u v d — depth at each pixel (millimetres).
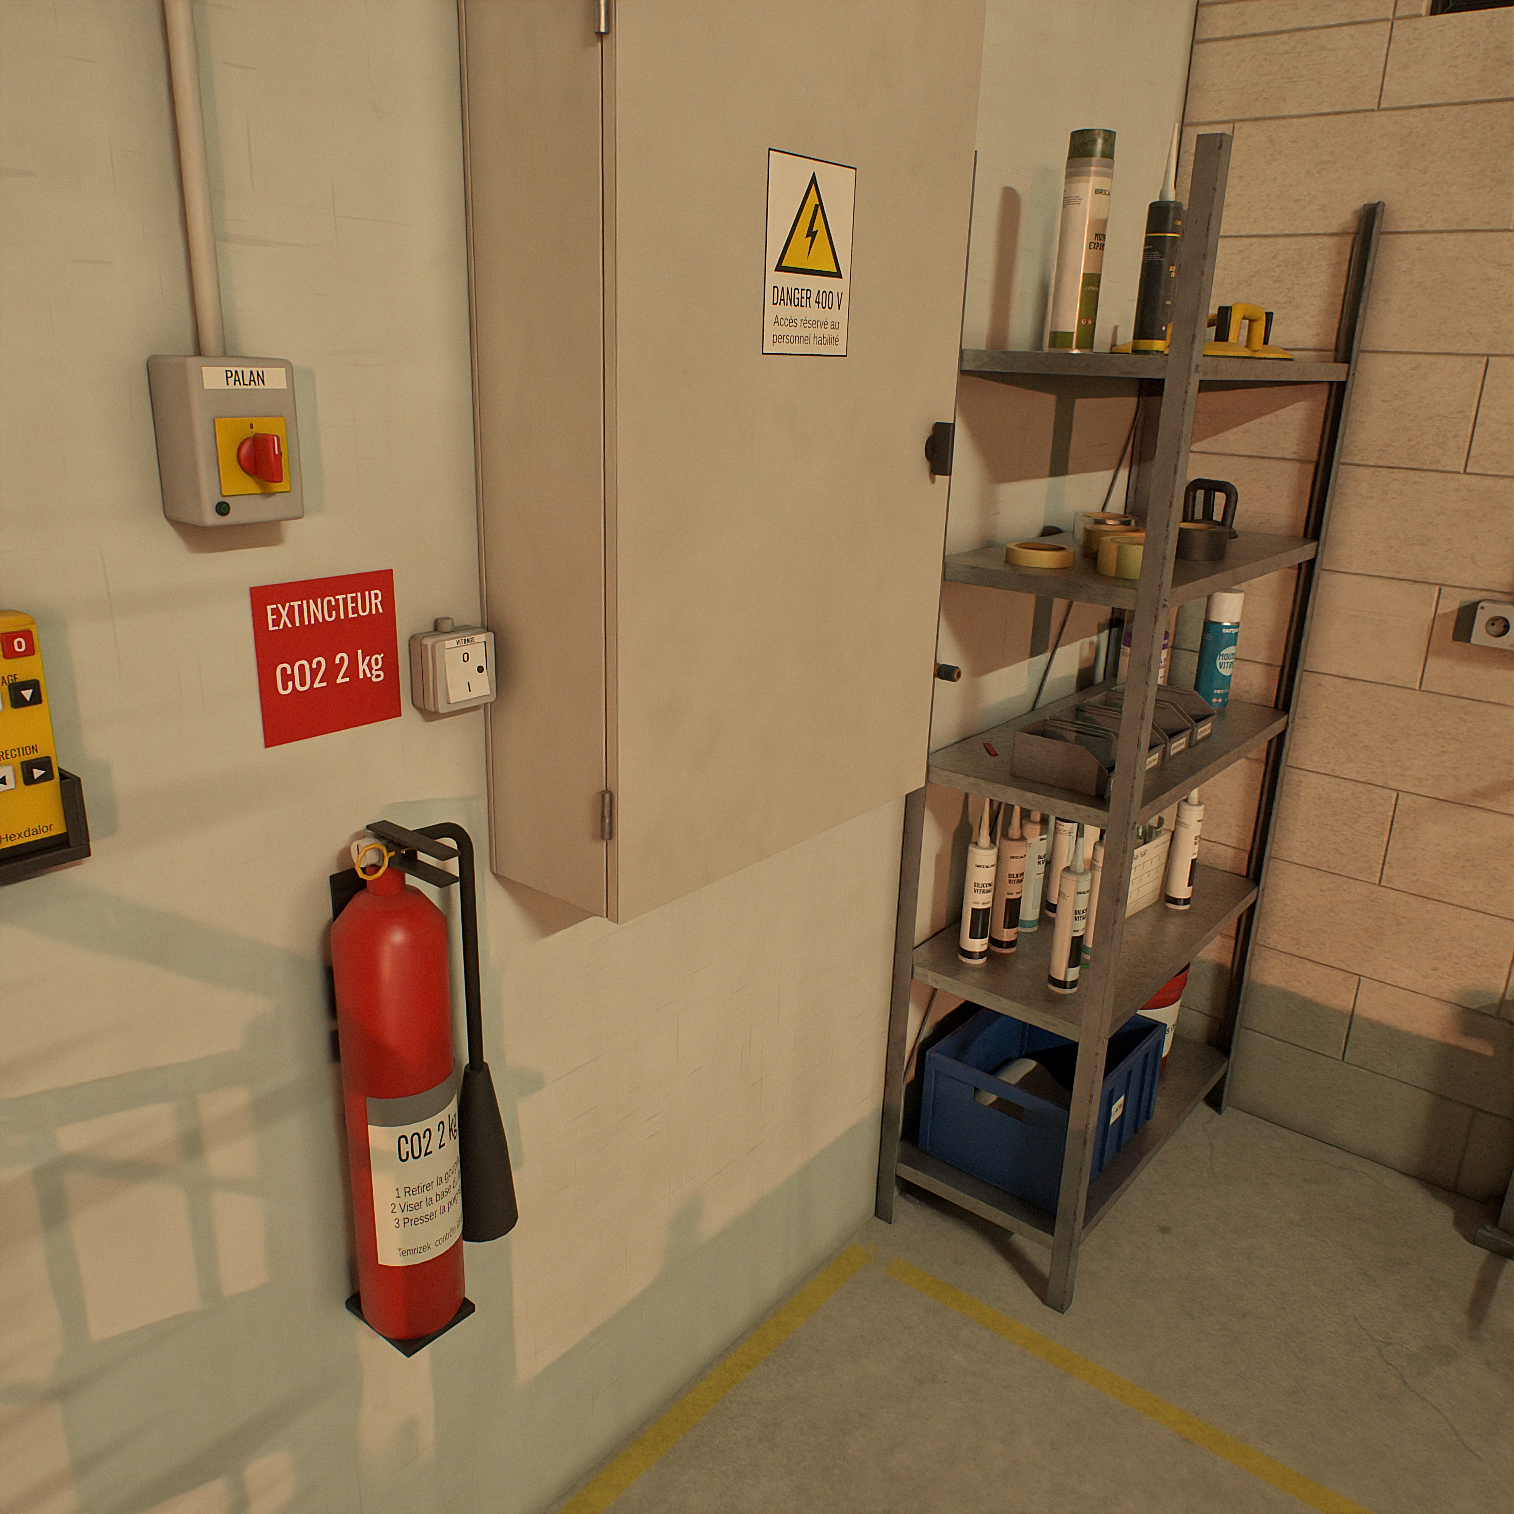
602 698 1225
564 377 1158
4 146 885
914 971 2198
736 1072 1899
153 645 1048
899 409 1479
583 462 1167
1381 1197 2495
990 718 2307
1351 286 2249
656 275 1125
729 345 1222
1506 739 2271
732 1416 1930
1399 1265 2307
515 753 1329
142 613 1035
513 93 1117
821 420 1365
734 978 1838
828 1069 2122
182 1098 1165
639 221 1095
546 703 1279
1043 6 1909
